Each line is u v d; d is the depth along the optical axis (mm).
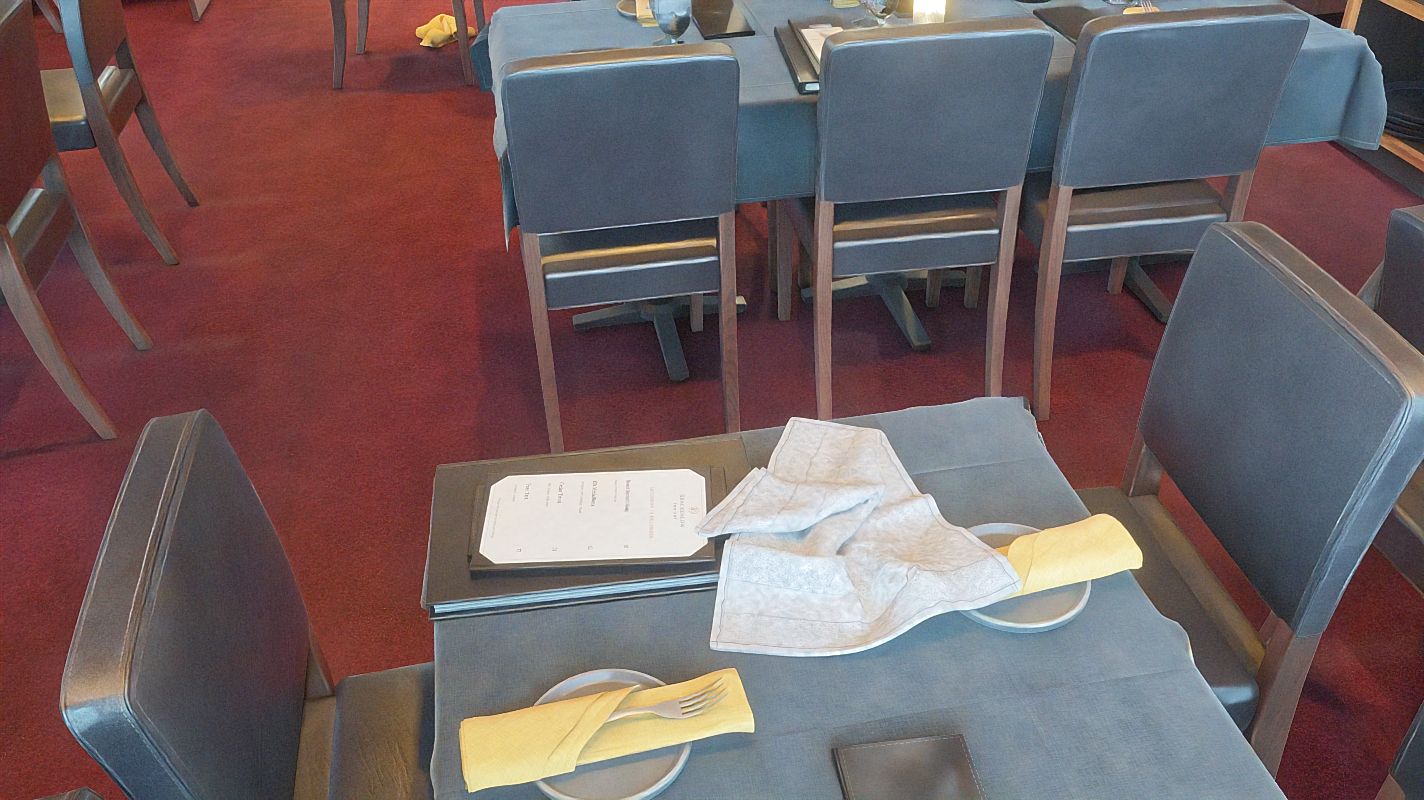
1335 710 2138
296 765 1401
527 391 3020
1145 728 1182
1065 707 1206
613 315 3228
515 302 3381
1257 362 1558
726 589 1336
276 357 3180
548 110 2287
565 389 3023
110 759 1045
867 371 3052
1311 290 1494
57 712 2213
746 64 2727
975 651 1270
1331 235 3572
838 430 1585
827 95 2387
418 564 2512
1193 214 2686
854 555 1379
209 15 5606
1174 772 1139
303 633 1511
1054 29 2858
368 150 4277
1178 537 1823
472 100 4642
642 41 2873
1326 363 1440
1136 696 1215
